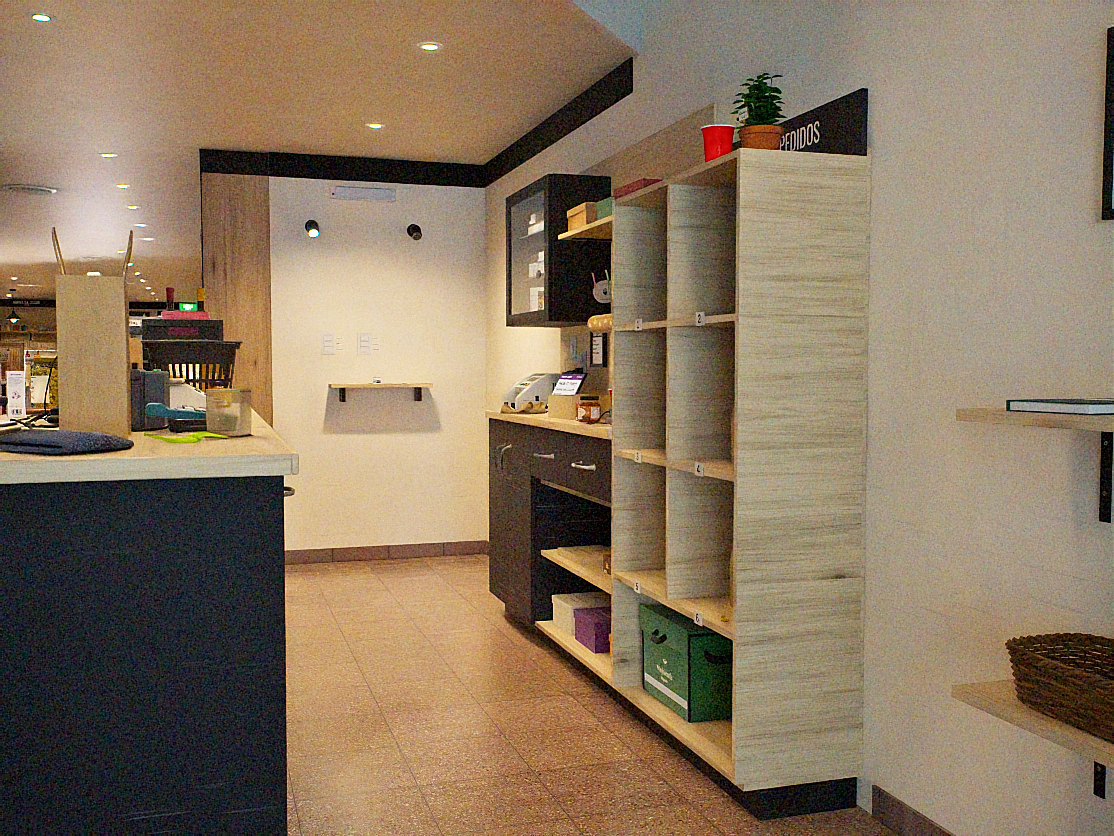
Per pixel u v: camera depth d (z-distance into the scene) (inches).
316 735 127.26
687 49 142.13
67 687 68.33
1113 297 76.11
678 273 115.15
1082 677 66.74
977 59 89.06
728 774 105.13
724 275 116.81
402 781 113.16
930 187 94.98
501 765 117.63
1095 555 78.01
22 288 640.74
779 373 101.26
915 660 98.05
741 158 98.99
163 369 163.74
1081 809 79.75
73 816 68.81
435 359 244.53
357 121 202.28
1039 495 83.11
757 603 101.72
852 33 106.05
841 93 108.00
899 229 99.28
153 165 247.25
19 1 136.76
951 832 93.76
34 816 68.12
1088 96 78.03
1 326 742.99
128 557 69.04
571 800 108.19
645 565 133.21
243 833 72.08
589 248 167.46
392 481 242.88
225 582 70.93
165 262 477.98
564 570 167.96
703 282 116.09
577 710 136.35
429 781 113.14
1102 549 77.39
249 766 71.98
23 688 67.56
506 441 178.86
